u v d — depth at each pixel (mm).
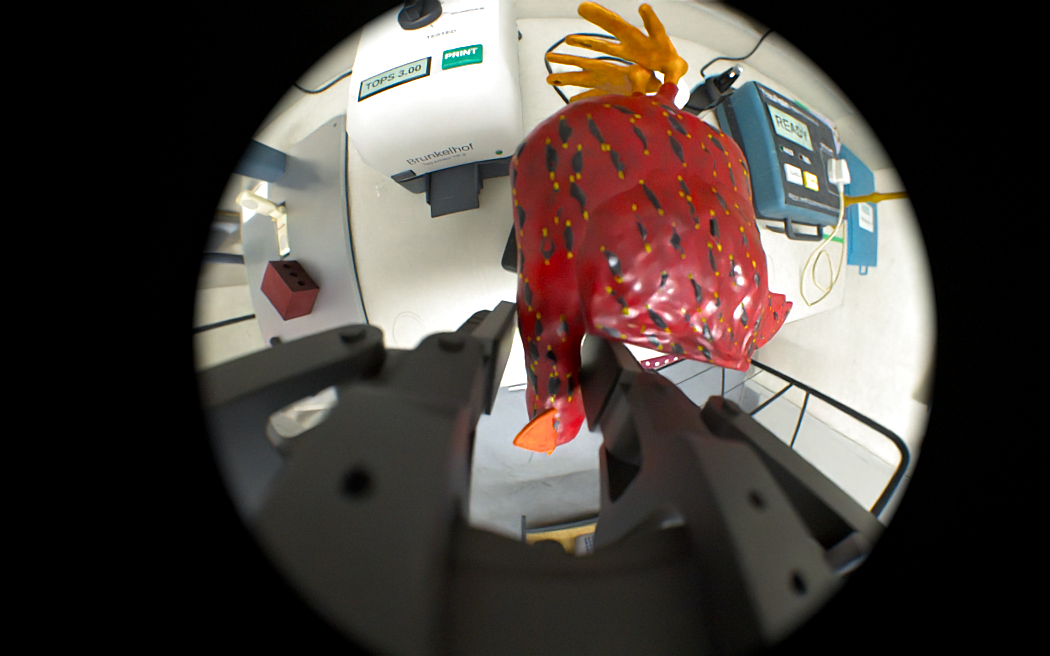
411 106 86
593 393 62
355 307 219
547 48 160
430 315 254
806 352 938
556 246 52
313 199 162
